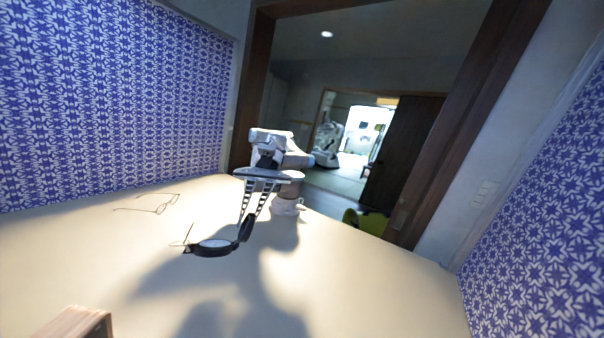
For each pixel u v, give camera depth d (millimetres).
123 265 418
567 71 465
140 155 735
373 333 354
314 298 406
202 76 813
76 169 605
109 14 542
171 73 717
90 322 242
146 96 681
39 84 491
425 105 2029
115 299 348
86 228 509
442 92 1913
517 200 423
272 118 2832
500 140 543
